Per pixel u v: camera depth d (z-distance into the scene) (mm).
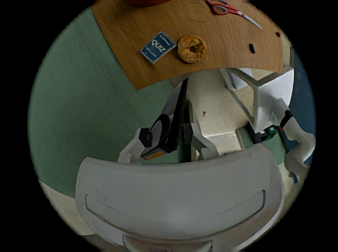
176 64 219
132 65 220
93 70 128
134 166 51
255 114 355
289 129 115
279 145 731
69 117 81
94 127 145
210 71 799
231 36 105
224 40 125
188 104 1230
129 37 138
